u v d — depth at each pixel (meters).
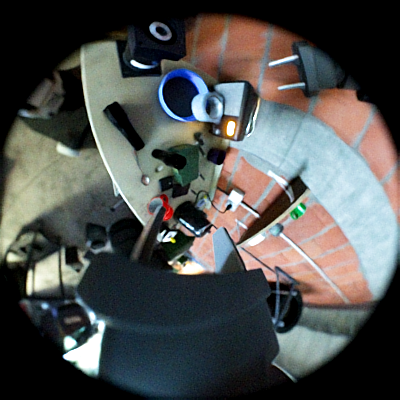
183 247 1.213
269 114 0.169
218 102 0.149
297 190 0.213
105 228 0.835
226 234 0.091
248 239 0.482
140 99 0.077
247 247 0.830
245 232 0.670
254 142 0.311
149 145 0.197
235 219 0.757
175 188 0.400
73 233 0.412
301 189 0.185
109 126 0.081
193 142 0.303
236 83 0.078
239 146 0.379
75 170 0.281
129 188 0.236
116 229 0.893
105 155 0.119
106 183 0.643
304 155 0.172
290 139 0.182
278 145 0.239
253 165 0.409
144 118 0.126
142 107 0.098
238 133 0.231
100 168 0.502
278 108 0.124
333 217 0.135
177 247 1.180
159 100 0.104
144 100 0.085
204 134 0.305
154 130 0.172
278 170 0.318
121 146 0.138
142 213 0.345
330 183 0.118
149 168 0.251
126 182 0.215
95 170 0.466
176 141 0.251
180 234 1.358
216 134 0.288
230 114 0.185
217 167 0.545
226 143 0.399
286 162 0.256
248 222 0.662
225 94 0.128
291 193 0.251
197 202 0.696
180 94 0.114
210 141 0.360
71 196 0.326
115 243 0.786
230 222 0.827
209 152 0.400
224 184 0.640
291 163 0.239
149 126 0.153
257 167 0.399
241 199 0.559
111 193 0.755
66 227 0.316
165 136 0.210
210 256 2.004
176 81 0.073
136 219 1.328
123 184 0.210
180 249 1.178
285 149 0.226
